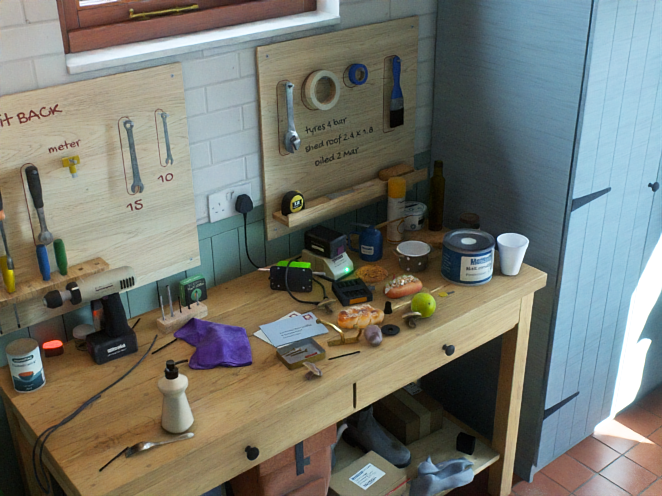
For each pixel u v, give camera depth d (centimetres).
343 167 262.4
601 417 313.4
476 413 310.6
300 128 245.6
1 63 185.6
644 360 320.0
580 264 262.8
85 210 210.2
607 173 253.3
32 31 187.4
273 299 239.7
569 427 298.9
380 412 295.9
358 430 282.6
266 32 226.2
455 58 265.6
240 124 232.9
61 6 199.6
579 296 269.4
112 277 205.6
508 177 262.9
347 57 247.4
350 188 266.2
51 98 194.3
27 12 185.3
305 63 238.2
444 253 246.1
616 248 273.8
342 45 244.6
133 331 214.7
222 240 243.3
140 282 228.6
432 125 283.1
